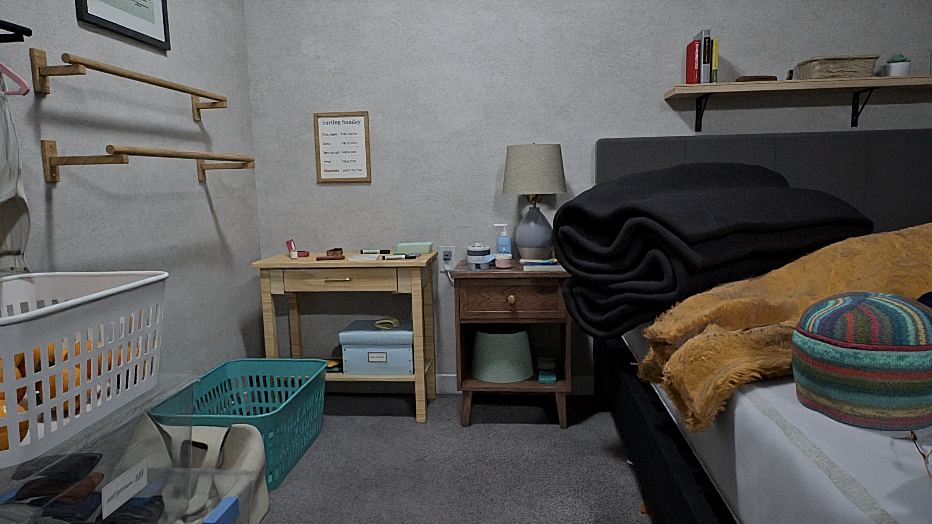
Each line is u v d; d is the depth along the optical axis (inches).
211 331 93.30
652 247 70.79
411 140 105.59
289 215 109.54
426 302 106.32
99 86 69.16
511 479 78.83
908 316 35.99
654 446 56.70
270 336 98.45
